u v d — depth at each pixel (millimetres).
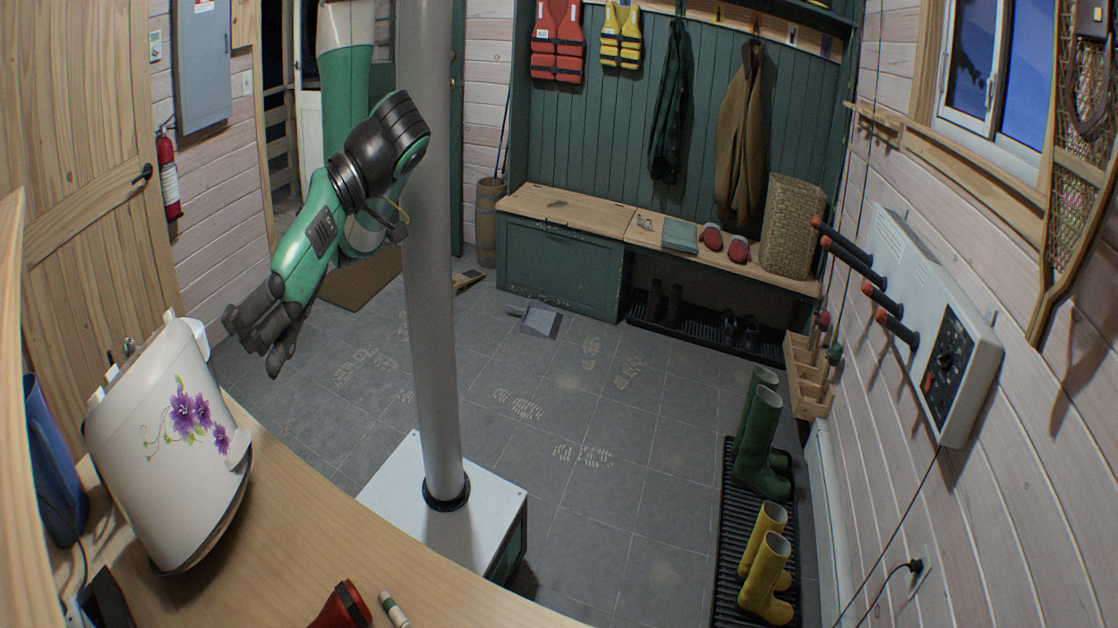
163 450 282
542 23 2478
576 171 2855
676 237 2423
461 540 1130
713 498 1703
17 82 415
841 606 1089
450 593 429
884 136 1443
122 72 997
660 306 2767
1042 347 417
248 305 379
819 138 2255
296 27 3096
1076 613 217
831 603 1162
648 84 2516
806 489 1730
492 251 3002
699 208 2666
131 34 986
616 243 2476
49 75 588
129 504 250
